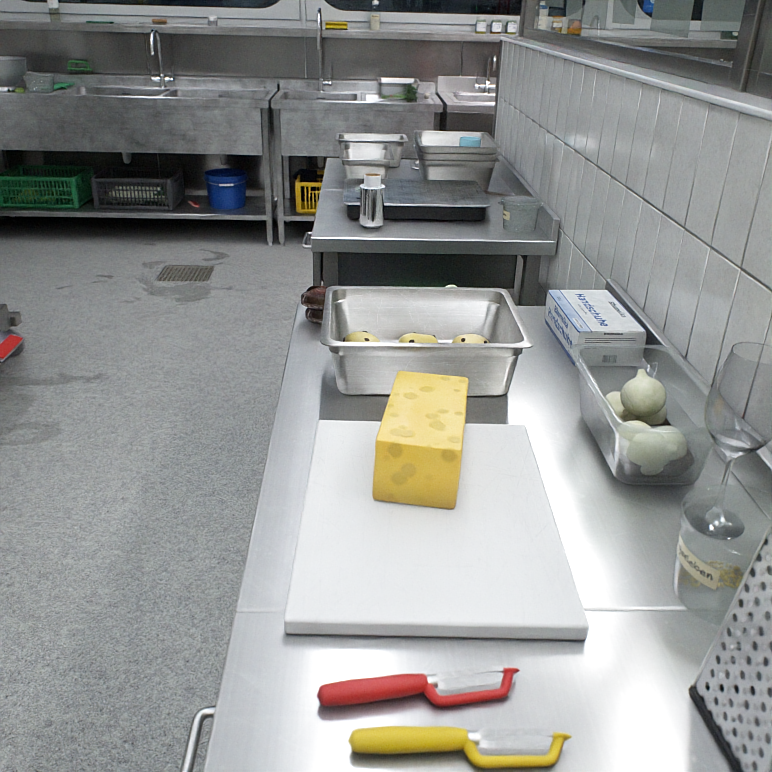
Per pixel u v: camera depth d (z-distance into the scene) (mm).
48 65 5111
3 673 1839
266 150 4747
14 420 2914
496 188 2592
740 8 1271
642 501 978
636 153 1474
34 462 2660
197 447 2775
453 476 894
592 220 1747
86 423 2908
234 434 2863
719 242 1133
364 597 780
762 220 1013
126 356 3449
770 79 1123
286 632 757
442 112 4913
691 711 689
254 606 793
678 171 1280
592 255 1744
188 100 4582
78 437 2816
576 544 897
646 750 651
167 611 2037
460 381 1039
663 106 1345
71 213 4882
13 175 5109
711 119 1162
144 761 1638
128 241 5032
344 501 927
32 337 3610
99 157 5386
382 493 918
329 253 2061
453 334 1405
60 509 2423
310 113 4643
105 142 4680
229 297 4153
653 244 1385
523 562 835
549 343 1424
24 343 3405
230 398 3117
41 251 4793
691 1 1460
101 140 4674
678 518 948
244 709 678
